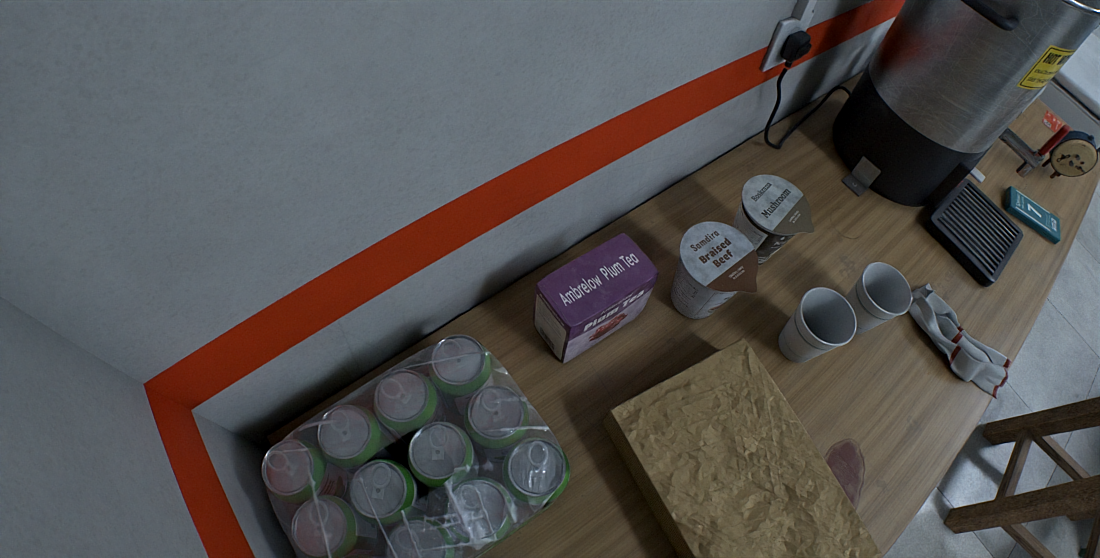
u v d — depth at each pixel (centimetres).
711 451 53.3
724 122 73.6
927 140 66.9
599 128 54.2
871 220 77.0
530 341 65.5
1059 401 151.3
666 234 74.0
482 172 47.9
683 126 66.2
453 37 33.8
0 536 15.9
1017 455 123.5
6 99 18.0
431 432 48.4
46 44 17.8
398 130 37.4
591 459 58.6
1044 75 51.1
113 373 34.4
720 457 53.0
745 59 62.0
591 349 65.2
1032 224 77.9
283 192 34.8
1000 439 139.1
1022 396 152.6
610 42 44.2
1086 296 175.3
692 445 53.6
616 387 62.9
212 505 38.2
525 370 63.7
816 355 60.9
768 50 63.4
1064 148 79.5
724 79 62.8
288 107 29.9
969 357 61.7
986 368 61.3
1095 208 203.3
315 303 46.6
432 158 42.2
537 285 57.1
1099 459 139.4
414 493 46.9
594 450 59.1
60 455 23.1
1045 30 45.7
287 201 35.6
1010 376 156.5
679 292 64.5
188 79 24.2
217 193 31.0
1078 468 119.7
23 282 24.8
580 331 57.0
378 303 53.7
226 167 30.0
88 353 32.0
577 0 37.8
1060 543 125.9
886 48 67.8
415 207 45.7
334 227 40.9
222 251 34.8
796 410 61.6
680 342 65.9
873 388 63.1
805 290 70.2
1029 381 155.5
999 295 70.9
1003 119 59.0
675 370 64.1
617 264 58.4
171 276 33.1
